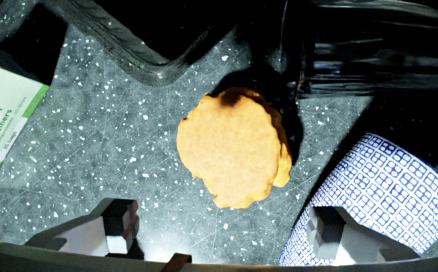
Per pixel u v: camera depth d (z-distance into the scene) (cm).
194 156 19.2
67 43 24.8
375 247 8.0
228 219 22.0
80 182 23.5
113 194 23.1
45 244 7.1
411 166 13.0
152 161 23.0
